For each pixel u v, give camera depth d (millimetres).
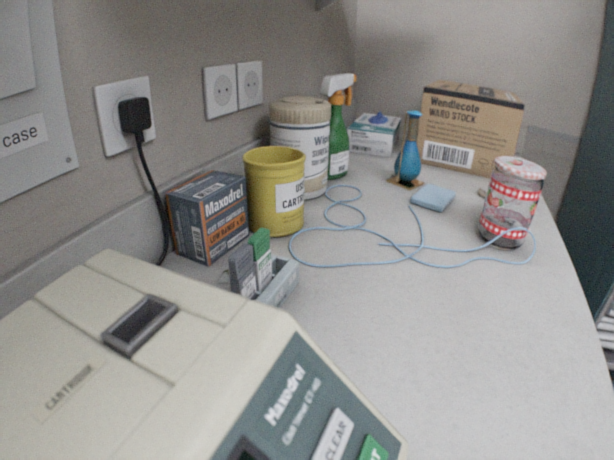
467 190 748
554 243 555
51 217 332
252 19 574
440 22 984
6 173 269
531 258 512
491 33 934
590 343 349
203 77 500
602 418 261
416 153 720
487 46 959
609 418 259
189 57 465
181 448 123
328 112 611
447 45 1012
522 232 505
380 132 906
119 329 178
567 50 850
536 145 1033
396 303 424
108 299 198
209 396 146
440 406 297
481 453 253
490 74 998
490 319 396
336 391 190
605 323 730
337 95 690
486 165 813
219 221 478
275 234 549
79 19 294
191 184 480
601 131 770
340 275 473
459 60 1019
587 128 875
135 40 371
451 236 568
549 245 548
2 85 240
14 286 288
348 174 804
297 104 595
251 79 611
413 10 999
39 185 311
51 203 329
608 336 728
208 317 191
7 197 275
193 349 169
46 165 309
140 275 220
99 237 382
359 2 1054
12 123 261
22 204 297
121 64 364
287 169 500
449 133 822
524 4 844
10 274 290
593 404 277
